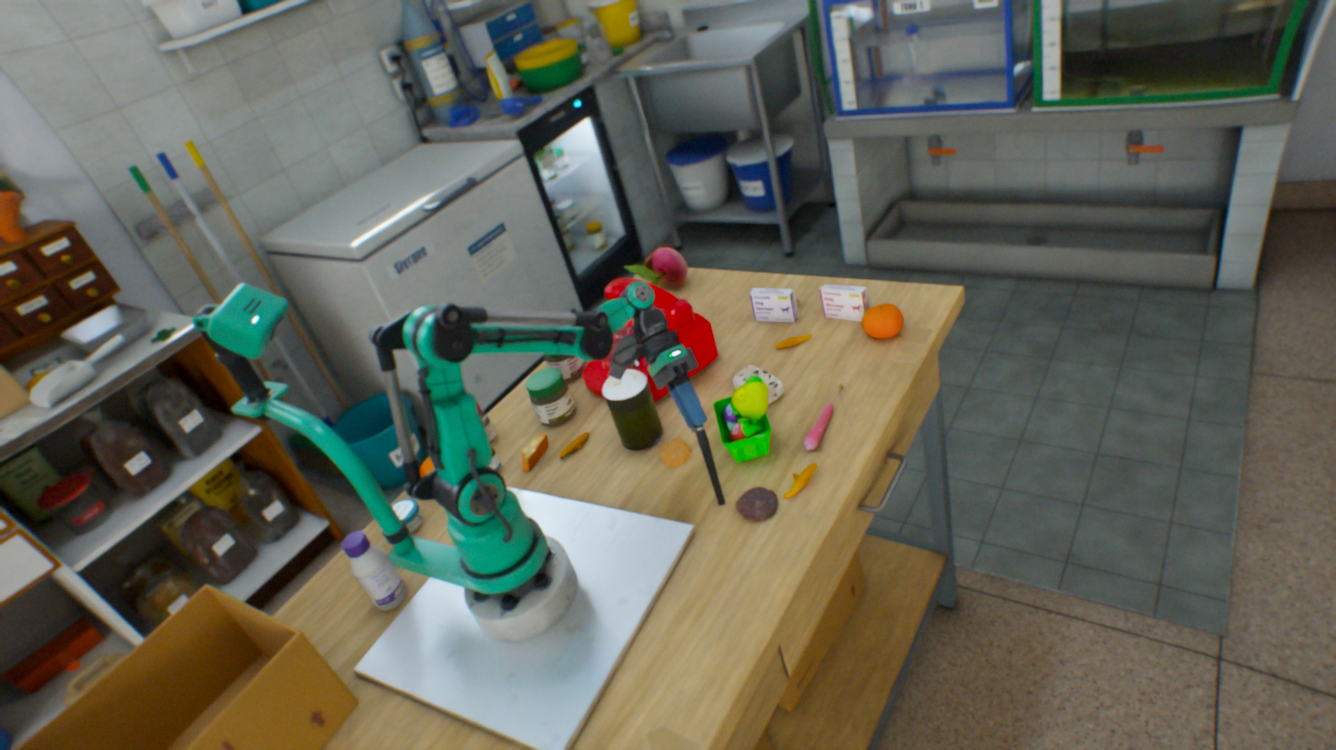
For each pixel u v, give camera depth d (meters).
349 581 1.201
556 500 1.209
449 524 0.971
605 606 1.015
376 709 0.992
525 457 1.304
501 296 3.019
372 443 2.687
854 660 1.604
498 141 3.037
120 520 2.164
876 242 3.132
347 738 0.966
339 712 0.982
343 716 0.987
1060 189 3.195
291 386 3.069
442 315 0.811
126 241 2.547
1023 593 1.848
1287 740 1.477
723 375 1.385
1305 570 1.717
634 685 0.924
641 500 1.177
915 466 2.263
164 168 2.462
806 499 1.092
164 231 2.488
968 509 2.088
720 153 3.509
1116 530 1.912
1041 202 3.270
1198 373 2.262
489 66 3.150
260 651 1.116
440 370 0.893
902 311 1.402
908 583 1.719
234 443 2.349
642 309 1.039
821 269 3.316
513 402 1.492
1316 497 1.852
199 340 2.233
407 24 3.137
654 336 1.032
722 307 1.577
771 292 1.453
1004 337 2.632
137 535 2.657
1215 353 2.309
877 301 1.448
